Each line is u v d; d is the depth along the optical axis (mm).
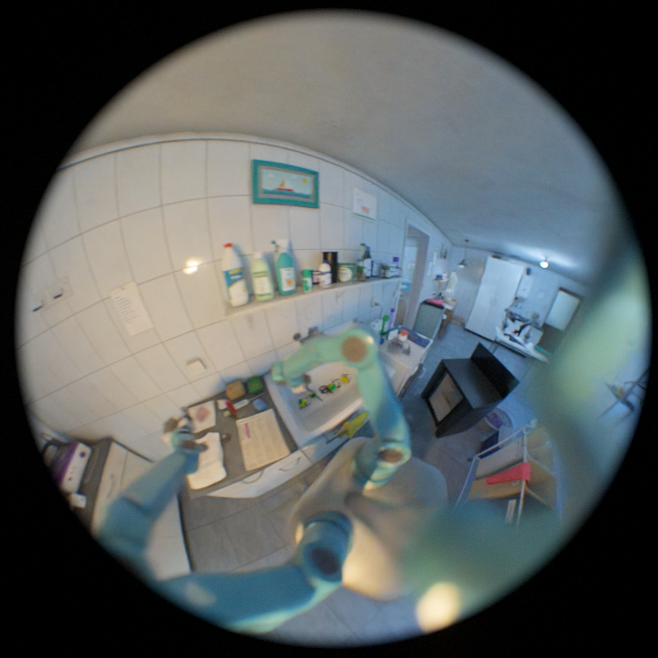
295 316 905
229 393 674
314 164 520
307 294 651
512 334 1437
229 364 720
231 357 715
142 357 353
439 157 361
